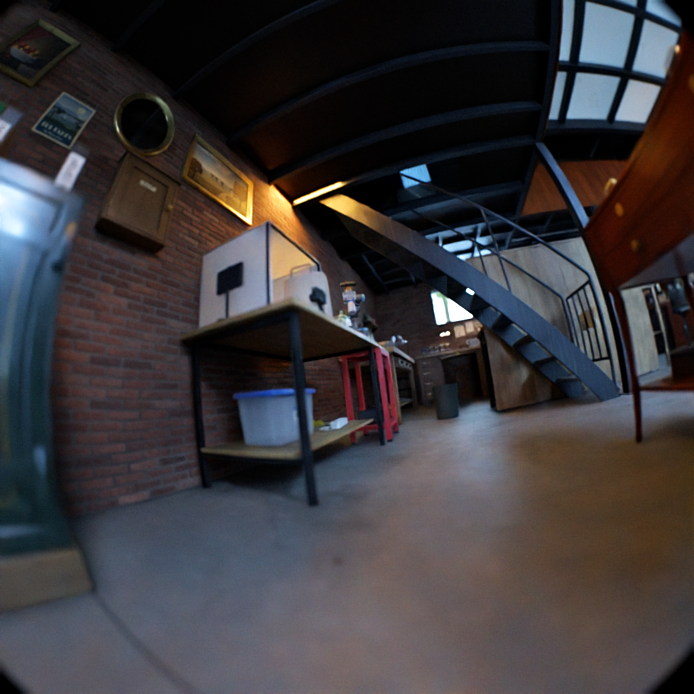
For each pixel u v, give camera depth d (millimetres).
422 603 306
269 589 384
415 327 5364
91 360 757
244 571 444
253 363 1722
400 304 5559
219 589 367
